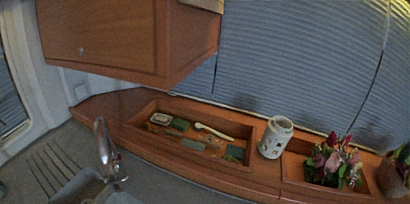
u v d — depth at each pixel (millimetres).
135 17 291
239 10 588
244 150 723
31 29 527
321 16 383
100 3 313
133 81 382
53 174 556
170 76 335
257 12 551
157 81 344
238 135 795
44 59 655
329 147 440
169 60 307
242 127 759
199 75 866
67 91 842
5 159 521
